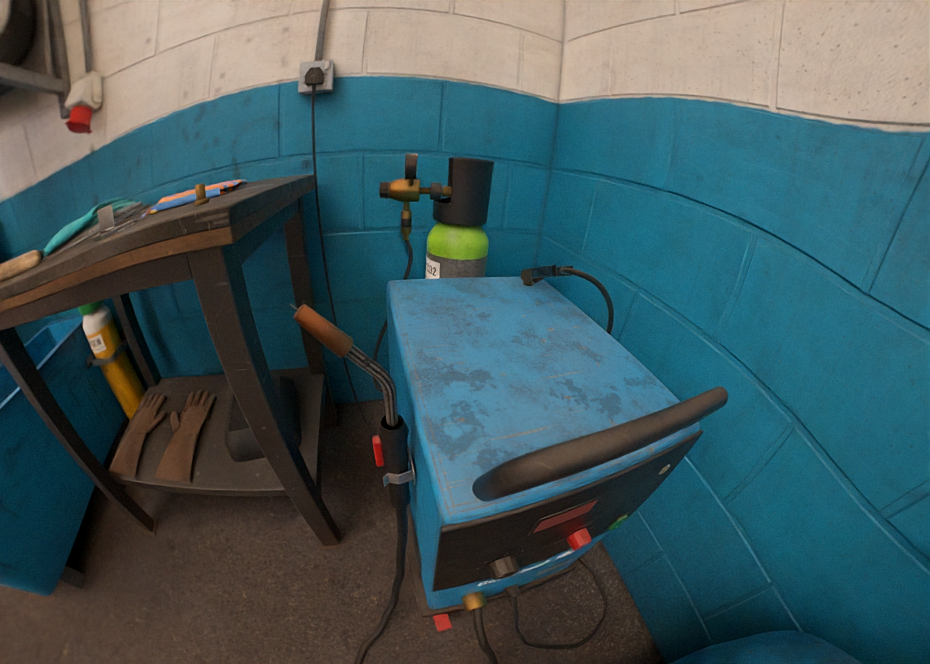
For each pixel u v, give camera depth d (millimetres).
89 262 173
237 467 606
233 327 316
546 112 752
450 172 620
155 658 213
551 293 567
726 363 399
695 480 451
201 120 506
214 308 296
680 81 335
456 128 737
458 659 462
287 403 728
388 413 284
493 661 391
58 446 340
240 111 541
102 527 427
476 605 409
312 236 805
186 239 221
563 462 159
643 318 602
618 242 648
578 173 743
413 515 479
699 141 361
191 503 681
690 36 247
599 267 732
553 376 352
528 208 925
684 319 495
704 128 337
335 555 674
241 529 669
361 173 749
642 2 290
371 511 807
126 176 472
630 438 173
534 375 351
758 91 187
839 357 168
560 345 411
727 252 373
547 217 928
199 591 453
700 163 378
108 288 222
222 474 578
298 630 467
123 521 498
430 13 515
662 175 478
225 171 620
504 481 171
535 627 531
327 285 811
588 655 435
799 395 243
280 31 436
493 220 922
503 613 571
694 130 362
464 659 462
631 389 337
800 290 236
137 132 416
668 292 525
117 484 442
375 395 1190
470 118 727
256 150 621
